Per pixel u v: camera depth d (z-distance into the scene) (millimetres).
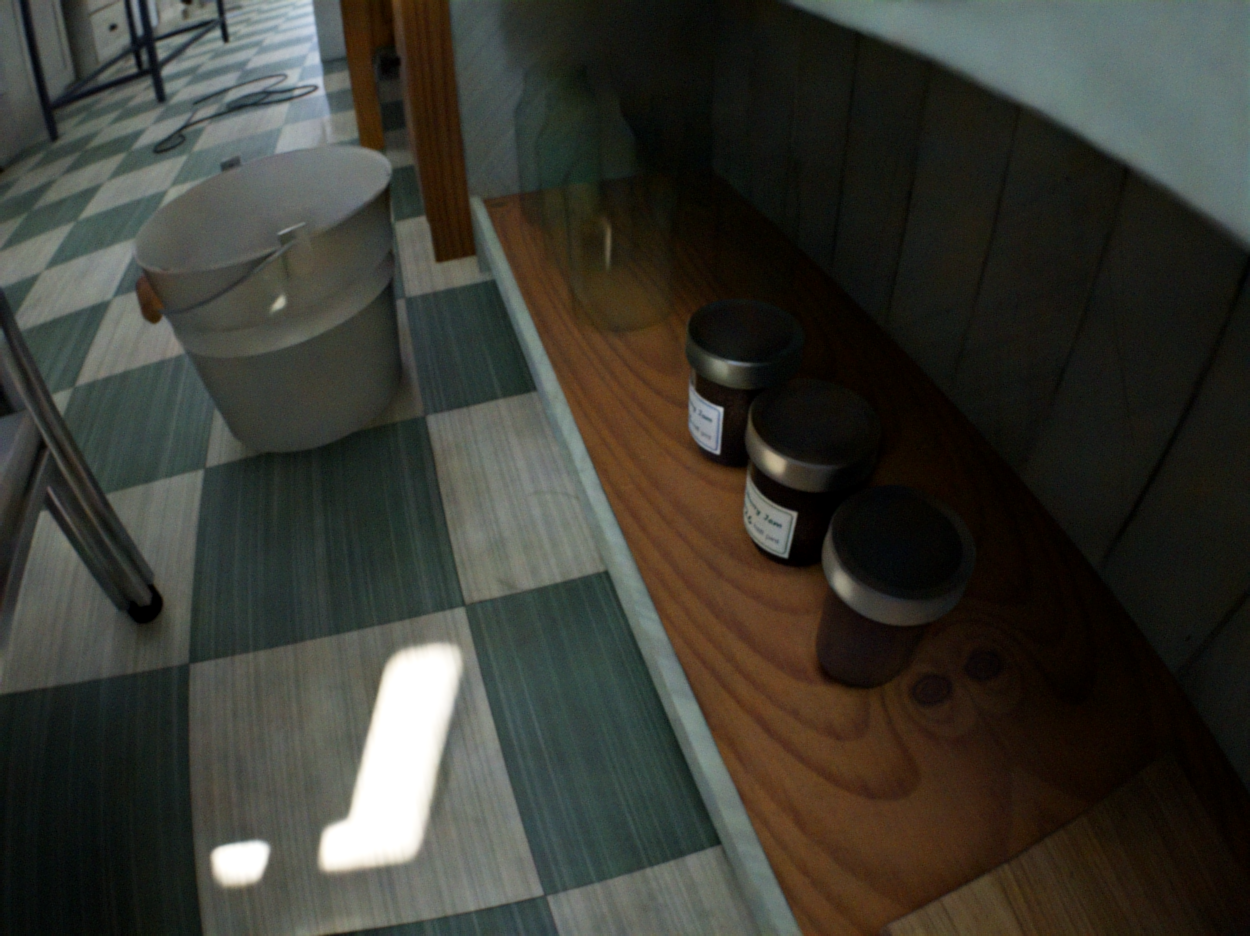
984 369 519
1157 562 379
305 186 719
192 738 456
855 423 403
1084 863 280
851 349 616
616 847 417
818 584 441
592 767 458
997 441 522
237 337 570
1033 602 422
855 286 668
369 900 383
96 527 454
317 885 387
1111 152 71
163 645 514
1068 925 258
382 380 704
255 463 669
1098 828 293
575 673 512
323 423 669
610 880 401
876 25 106
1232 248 282
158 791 421
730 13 739
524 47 741
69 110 2207
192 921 353
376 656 519
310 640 527
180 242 651
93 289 967
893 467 513
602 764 460
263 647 520
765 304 487
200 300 538
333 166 704
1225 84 52
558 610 551
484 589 565
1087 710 362
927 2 93
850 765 354
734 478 508
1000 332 492
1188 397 337
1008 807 325
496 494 639
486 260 903
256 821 415
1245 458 302
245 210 707
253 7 3630
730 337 462
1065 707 365
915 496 359
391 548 595
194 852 391
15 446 352
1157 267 338
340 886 388
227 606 546
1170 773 307
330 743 464
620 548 458
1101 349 399
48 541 589
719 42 786
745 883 318
